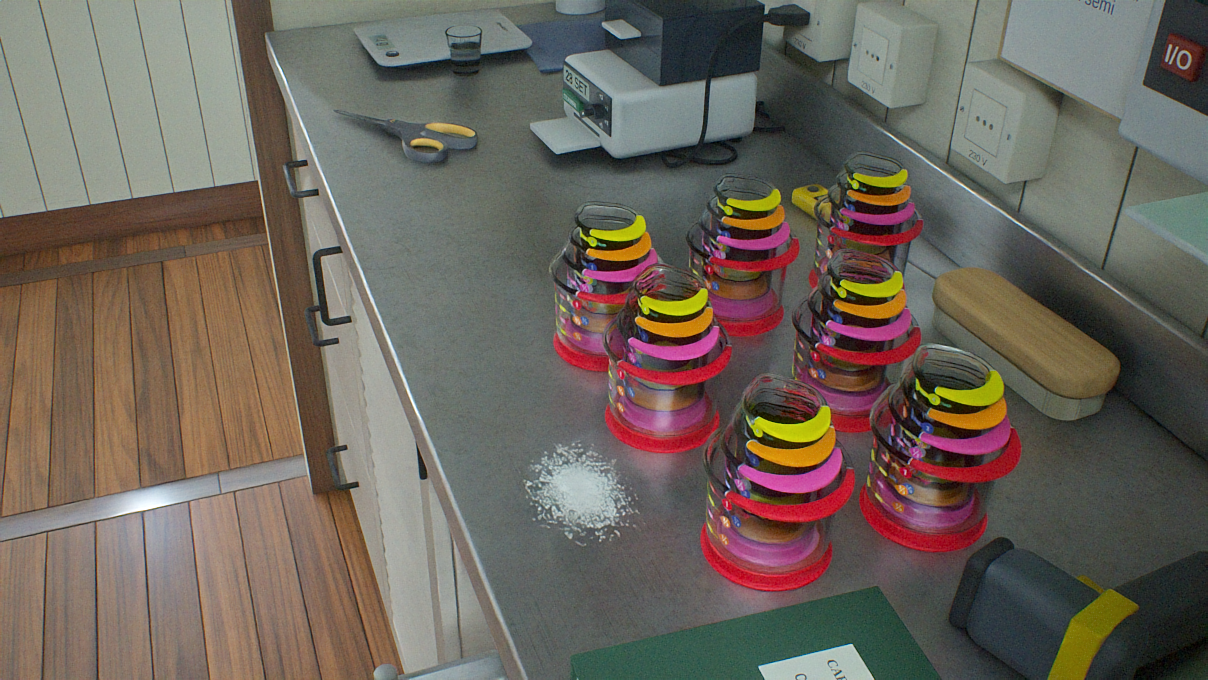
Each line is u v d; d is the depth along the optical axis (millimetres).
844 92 1258
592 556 759
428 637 1326
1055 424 885
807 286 1058
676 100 1258
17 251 2923
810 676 648
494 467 835
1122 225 907
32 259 2905
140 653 1830
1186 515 798
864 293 817
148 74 2808
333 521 2098
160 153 2921
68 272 2851
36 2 2631
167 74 2824
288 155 1792
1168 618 658
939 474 719
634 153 1272
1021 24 923
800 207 1185
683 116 1273
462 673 1074
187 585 1958
